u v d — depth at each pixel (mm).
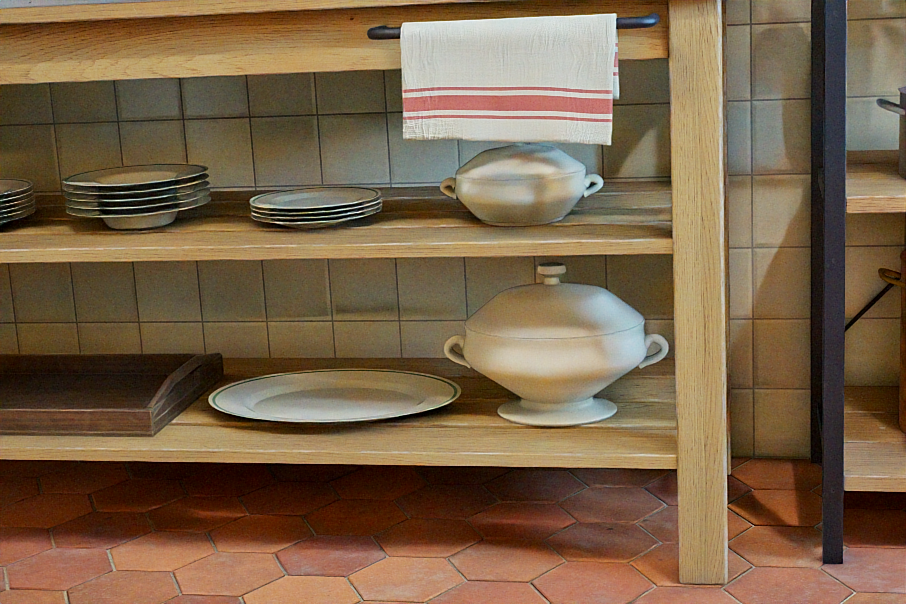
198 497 2694
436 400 2433
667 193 2506
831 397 2203
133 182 2493
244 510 2619
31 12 2172
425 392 2492
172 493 2722
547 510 2544
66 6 2160
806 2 2543
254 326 2874
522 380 2302
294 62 2162
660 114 2633
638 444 2236
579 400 2363
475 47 2010
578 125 2008
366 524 2525
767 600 2155
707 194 2078
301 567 2361
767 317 2682
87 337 2947
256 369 2761
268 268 2841
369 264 2801
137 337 2927
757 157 2619
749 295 2679
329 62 2152
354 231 2298
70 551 2477
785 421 2720
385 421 2413
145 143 2829
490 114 2031
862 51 2544
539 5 2076
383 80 2713
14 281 2949
